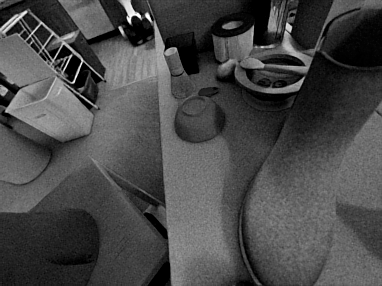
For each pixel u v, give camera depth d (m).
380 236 0.211
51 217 0.382
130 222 0.428
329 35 0.181
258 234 0.199
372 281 0.193
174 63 0.370
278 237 0.190
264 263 0.186
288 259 0.180
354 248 0.211
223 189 0.289
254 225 0.205
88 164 0.571
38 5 2.747
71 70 2.273
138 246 0.393
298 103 0.188
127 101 2.038
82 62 2.205
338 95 0.146
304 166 0.190
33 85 1.669
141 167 1.476
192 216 0.278
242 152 0.316
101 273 0.383
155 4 0.417
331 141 0.170
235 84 0.415
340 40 0.195
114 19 3.028
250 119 0.350
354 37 0.190
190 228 0.269
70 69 2.259
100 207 0.473
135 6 2.920
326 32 0.178
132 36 2.650
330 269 0.206
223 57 0.445
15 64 1.513
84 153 1.751
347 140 0.170
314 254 0.178
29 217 0.346
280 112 0.341
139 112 1.872
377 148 0.263
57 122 1.668
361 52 0.195
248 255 0.201
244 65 0.349
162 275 0.749
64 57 2.123
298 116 0.187
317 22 0.369
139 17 2.627
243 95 0.388
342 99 0.146
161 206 1.034
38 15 2.847
